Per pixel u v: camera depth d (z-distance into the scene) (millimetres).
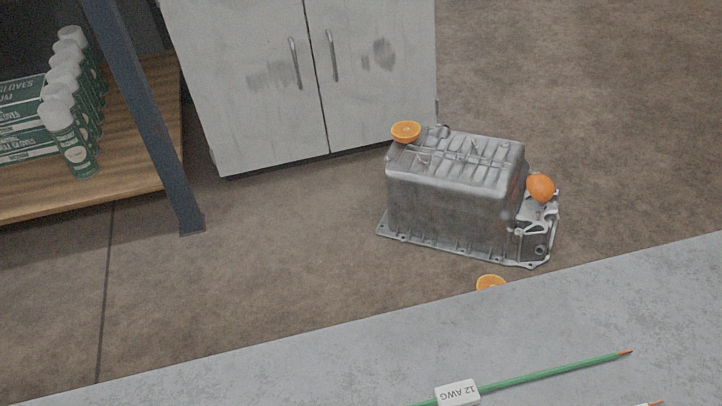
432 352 321
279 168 1789
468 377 309
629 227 1508
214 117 1569
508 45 2134
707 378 295
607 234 1500
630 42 2069
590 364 307
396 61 1572
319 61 1525
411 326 333
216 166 1676
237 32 1429
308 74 1543
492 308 336
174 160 1479
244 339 1396
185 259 1587
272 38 1457
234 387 319
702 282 334
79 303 1520
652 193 1579
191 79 1484
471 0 2383
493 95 1942
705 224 1490
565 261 1456
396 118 1695
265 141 1653
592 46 2076
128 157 1616
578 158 1699
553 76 1979
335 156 1804
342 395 309
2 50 1912
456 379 309
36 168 1624
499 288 345
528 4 2317
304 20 1444
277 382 318
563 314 329
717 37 2037
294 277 1508
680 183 1593
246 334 1405
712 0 2202
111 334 1444
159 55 1973
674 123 1760
